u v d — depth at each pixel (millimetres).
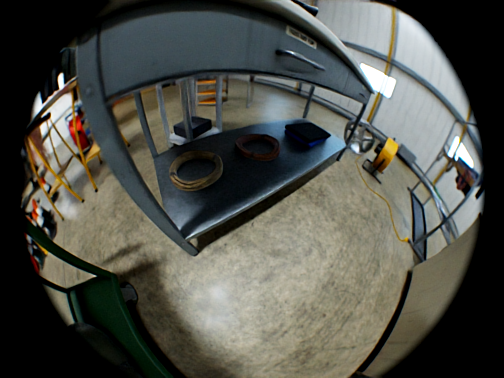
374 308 369
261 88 4280
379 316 306
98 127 98
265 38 155
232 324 403
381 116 2337
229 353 278
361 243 724
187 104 769
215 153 827
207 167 735
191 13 66
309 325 394
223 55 153
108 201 712
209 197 604
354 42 1590
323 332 348
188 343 280
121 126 1701
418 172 1804
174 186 621
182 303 436
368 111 2620
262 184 690
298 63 235
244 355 276
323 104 3706
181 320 368
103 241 501
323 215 875
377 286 479
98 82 58
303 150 965
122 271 437
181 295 464
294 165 825
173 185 625
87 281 165
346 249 700
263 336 364
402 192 1206
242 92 3349
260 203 901
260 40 156
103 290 205
